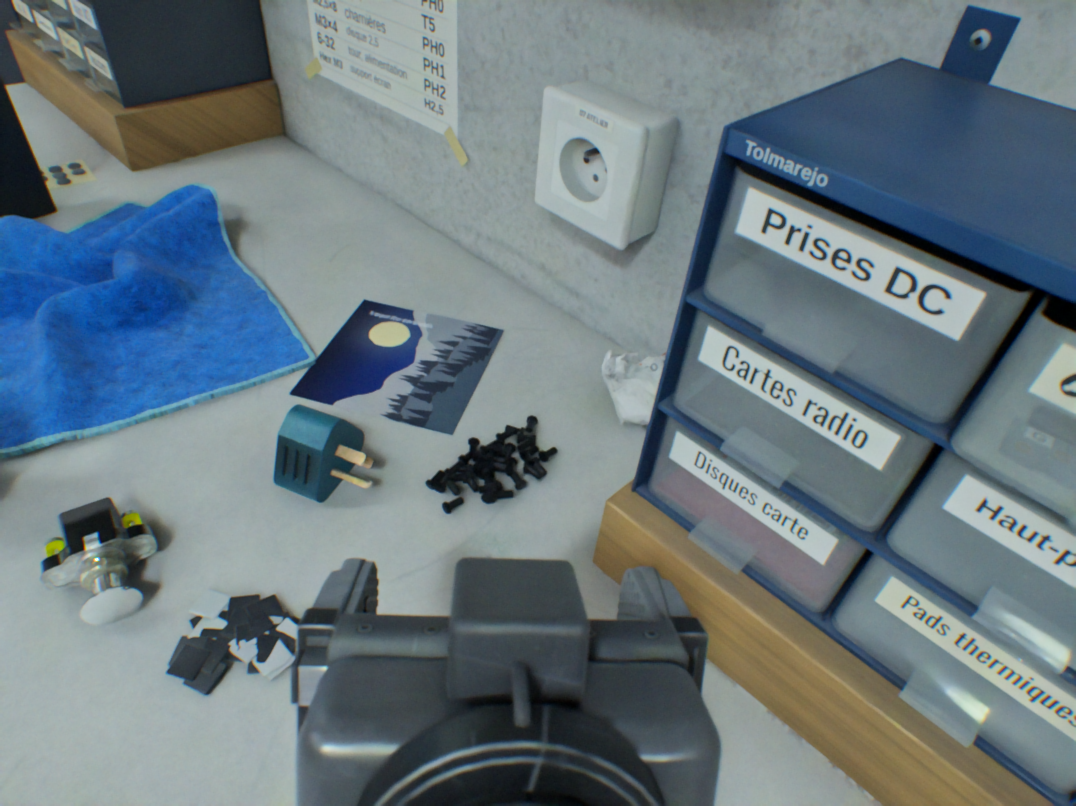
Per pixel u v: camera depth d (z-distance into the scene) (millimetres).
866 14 328
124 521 364
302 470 392
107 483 402
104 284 473
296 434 390
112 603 330
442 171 608
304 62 687
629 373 464
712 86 398
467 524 404
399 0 548
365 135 668
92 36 657
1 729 300
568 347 534
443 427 459
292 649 335
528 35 476
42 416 419
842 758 314
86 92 674
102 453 417
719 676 348
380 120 640
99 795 285
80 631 335
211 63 688
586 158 454
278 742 307
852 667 298
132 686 318
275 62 726
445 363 507
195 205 561
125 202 626
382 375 490
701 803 156
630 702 164
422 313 549
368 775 147
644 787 141
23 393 437
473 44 516
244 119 731
